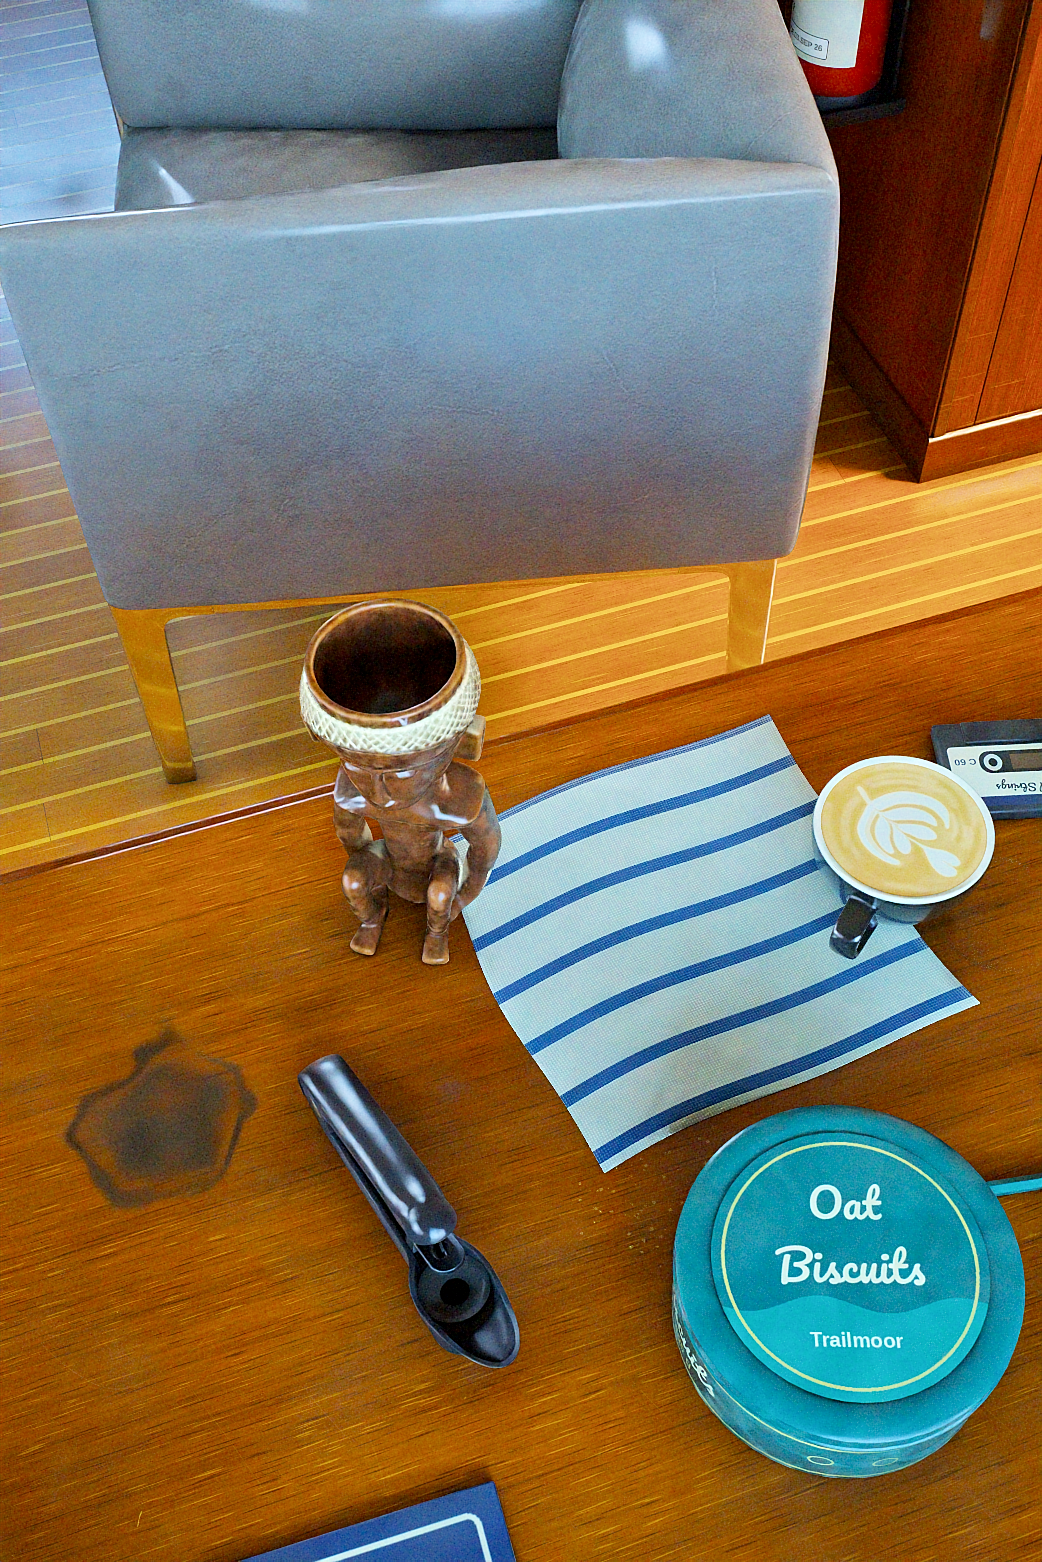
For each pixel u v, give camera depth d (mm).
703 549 1624
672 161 1336
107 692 1956
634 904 901
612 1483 721
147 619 1652
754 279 1372
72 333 1356
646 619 2005
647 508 1569
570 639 1989
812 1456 697
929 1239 715
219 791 1863
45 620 2028
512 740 1007
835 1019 855
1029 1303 765
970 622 1020
